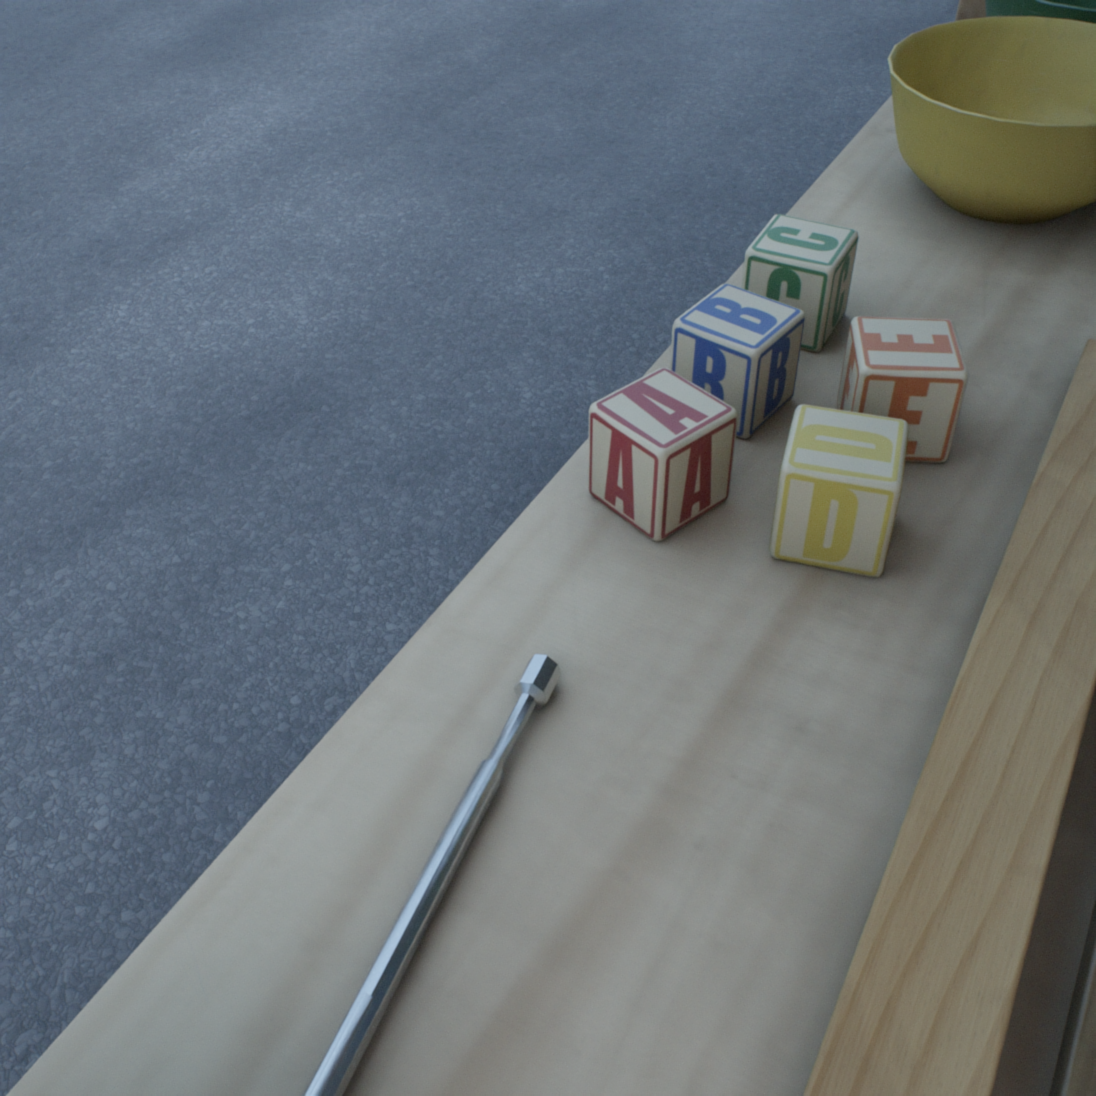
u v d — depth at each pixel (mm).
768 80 1345
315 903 339
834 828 355
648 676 401
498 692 397
